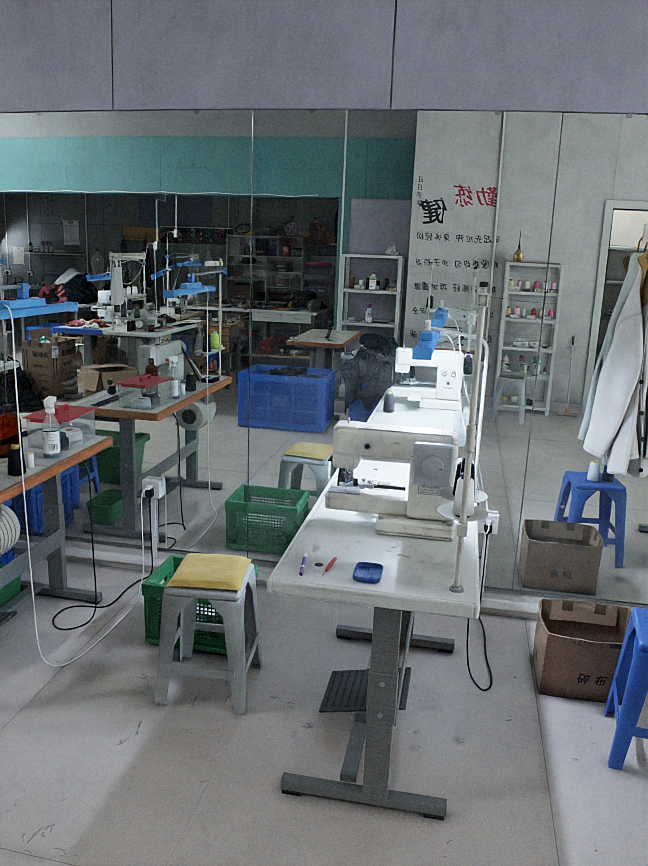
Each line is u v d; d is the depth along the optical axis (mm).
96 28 3017
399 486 2229
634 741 2431
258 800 2113
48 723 2411
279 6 2858
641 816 2090
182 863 1875
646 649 2205
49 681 2647
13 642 2895
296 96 2929
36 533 3673
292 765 2268
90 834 1954
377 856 1925
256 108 2971
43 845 1906
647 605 3145
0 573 2764
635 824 2059
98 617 3127
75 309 2801
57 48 3069
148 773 2202
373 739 2044
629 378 2766
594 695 2643
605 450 2878
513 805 2126
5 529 2483
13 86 3146
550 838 2002
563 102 2744
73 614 3142
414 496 2168
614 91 2700
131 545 3579
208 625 2798
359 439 2170
